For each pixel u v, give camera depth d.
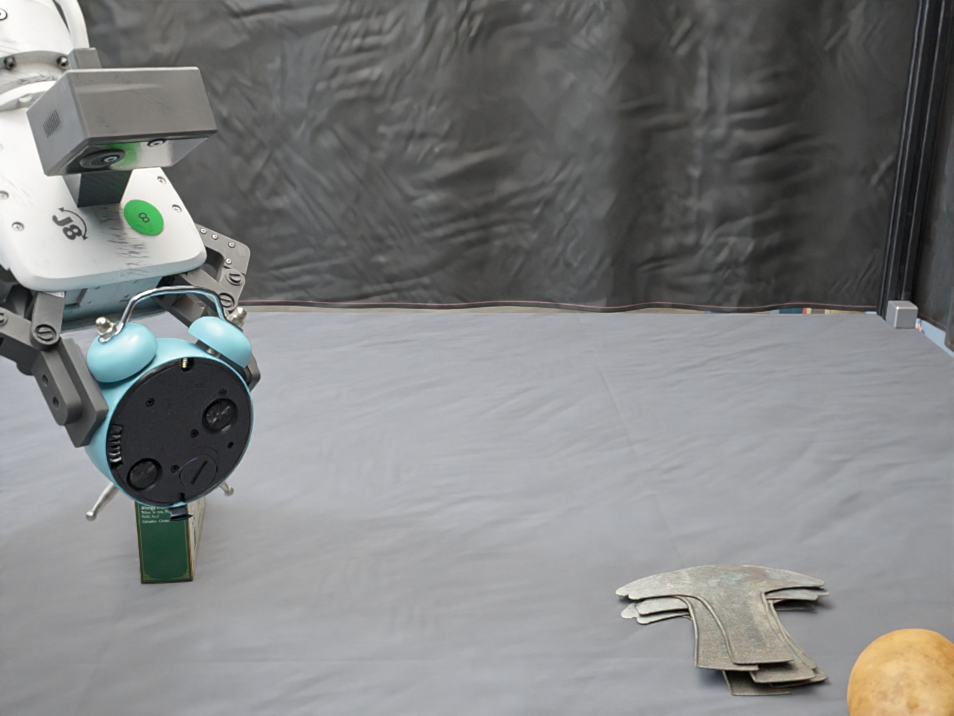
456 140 1.460
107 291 0.578
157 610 0.844
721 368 1.337
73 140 0.514
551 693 0.760
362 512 0.991
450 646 0.808
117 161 0.542
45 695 0.748
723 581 0.870
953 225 1.442
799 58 1.447
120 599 0.857
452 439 1.137
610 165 1.467
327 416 1.185
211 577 0.888
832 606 0.864
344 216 1.485
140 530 0.862
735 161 1.475
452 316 1.500
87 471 1.056
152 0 1.393
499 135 1.471
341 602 0.858
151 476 0.549
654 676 0.779
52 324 0.537
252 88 1.439
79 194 0.562
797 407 1.230
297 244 1.502
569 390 1.264
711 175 1.484
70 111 0.511
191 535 0.879
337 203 1.480
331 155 1.461
